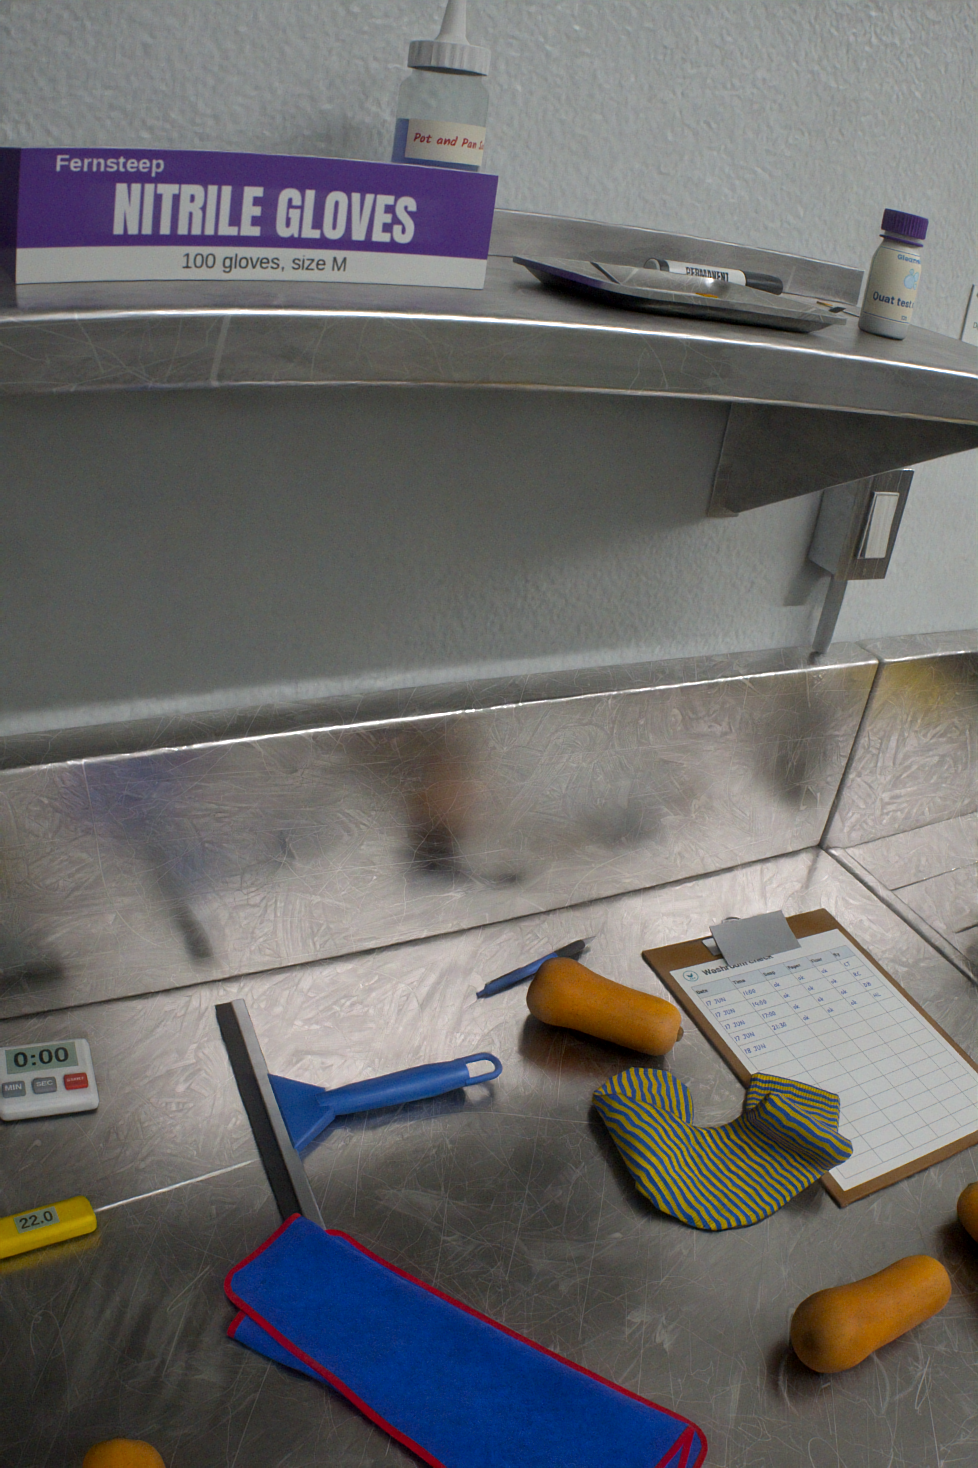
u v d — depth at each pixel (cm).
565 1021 88.3
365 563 82.2
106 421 67.6
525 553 88.4
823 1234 73.8
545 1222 72.9
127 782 76.2
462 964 96.4
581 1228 72.8
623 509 90.6
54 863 76.7
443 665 90.4
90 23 53.6
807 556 103.5
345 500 78.7
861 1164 79.6
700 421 89.4
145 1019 84.7
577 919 104.1
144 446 69.7
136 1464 48.8
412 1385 59.5
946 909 115.0
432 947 97.9
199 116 59.7
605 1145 79.9
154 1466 49.4
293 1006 88.8
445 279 50.8
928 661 112.9
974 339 98.7
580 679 94.6
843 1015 95.3
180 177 42.2
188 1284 64.3
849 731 112.2
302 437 74.6
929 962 104.1
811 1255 72.0
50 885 77.4
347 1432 56.8
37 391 37.5
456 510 83.4
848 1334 60.6
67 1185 69.3
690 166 76.3
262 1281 64.7
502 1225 72.3
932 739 120.9
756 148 77.8
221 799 80.8
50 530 69.5
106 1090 77.5
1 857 74.3
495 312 44.9
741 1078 87.3
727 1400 61.1
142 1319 61.3
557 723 92.3
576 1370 62.1
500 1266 69.2
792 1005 95.9
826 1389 62.0
